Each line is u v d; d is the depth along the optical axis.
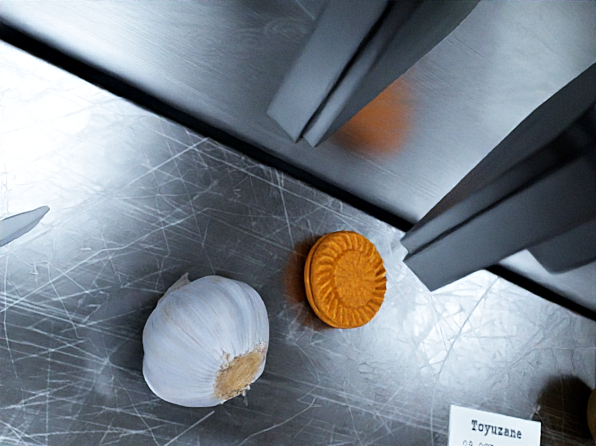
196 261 0.324
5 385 0.269
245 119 0.325
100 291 0.295
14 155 0.283
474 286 0.432
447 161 0.329
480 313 0.431
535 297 0.465
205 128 0.391
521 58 0.248
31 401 0.273
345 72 0.079
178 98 0.318
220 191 0.336
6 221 0.271
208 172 0.334
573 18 0.225
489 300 0.438
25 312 0.277
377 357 0.378
